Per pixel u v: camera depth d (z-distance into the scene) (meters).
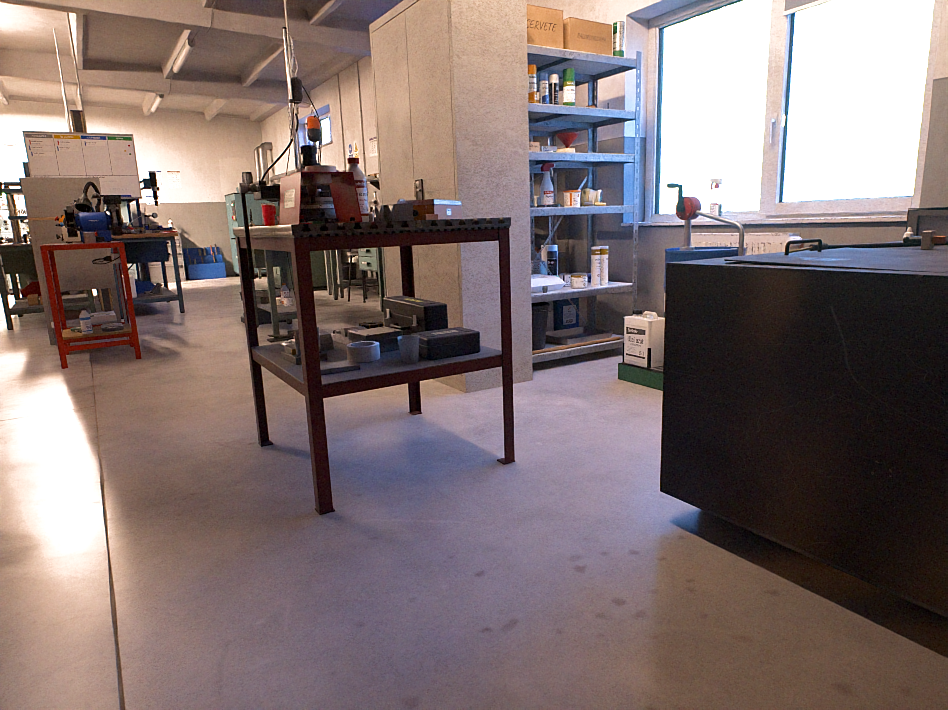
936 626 1.297
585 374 3.481
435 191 3.162
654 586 1.473
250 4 5.854
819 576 1.489
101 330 4.850
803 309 1.353
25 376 3.950
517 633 1.324
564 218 4.792
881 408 1.245
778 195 3.521
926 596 1.223
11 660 1.298
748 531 1.710
